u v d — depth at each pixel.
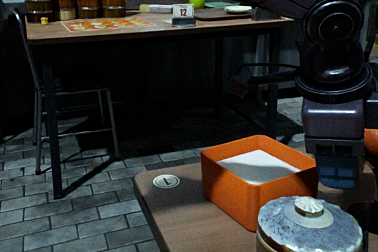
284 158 0.707
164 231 0.618
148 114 3.106
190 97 3.205
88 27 2.148
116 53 3.144
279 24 2.217
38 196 2.191
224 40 3.171
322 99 0.440
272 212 0.485
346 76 0.430
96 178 2.336
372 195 0.704
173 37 2.129
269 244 0.457
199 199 0.693
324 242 0.440
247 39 3.223
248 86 0.508
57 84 2.311
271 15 2.236
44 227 1.948
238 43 3.210
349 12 0.396
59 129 2.987
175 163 2.476
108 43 2.044
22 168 2.475
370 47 0.730
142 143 2.739
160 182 0.743
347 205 0.677
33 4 2.259
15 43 2.933
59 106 3.124
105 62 3.137
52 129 2.064
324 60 0.427
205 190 0.689
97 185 2.268
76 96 3.141
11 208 2.102
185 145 2.698
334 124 0.436
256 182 0.637
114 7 2.413
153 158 2.541
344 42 0.413
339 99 0.434
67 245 1.826
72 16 2.399
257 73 3.243
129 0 2.717
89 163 2.500
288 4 0.406
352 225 0.468
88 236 1.880
